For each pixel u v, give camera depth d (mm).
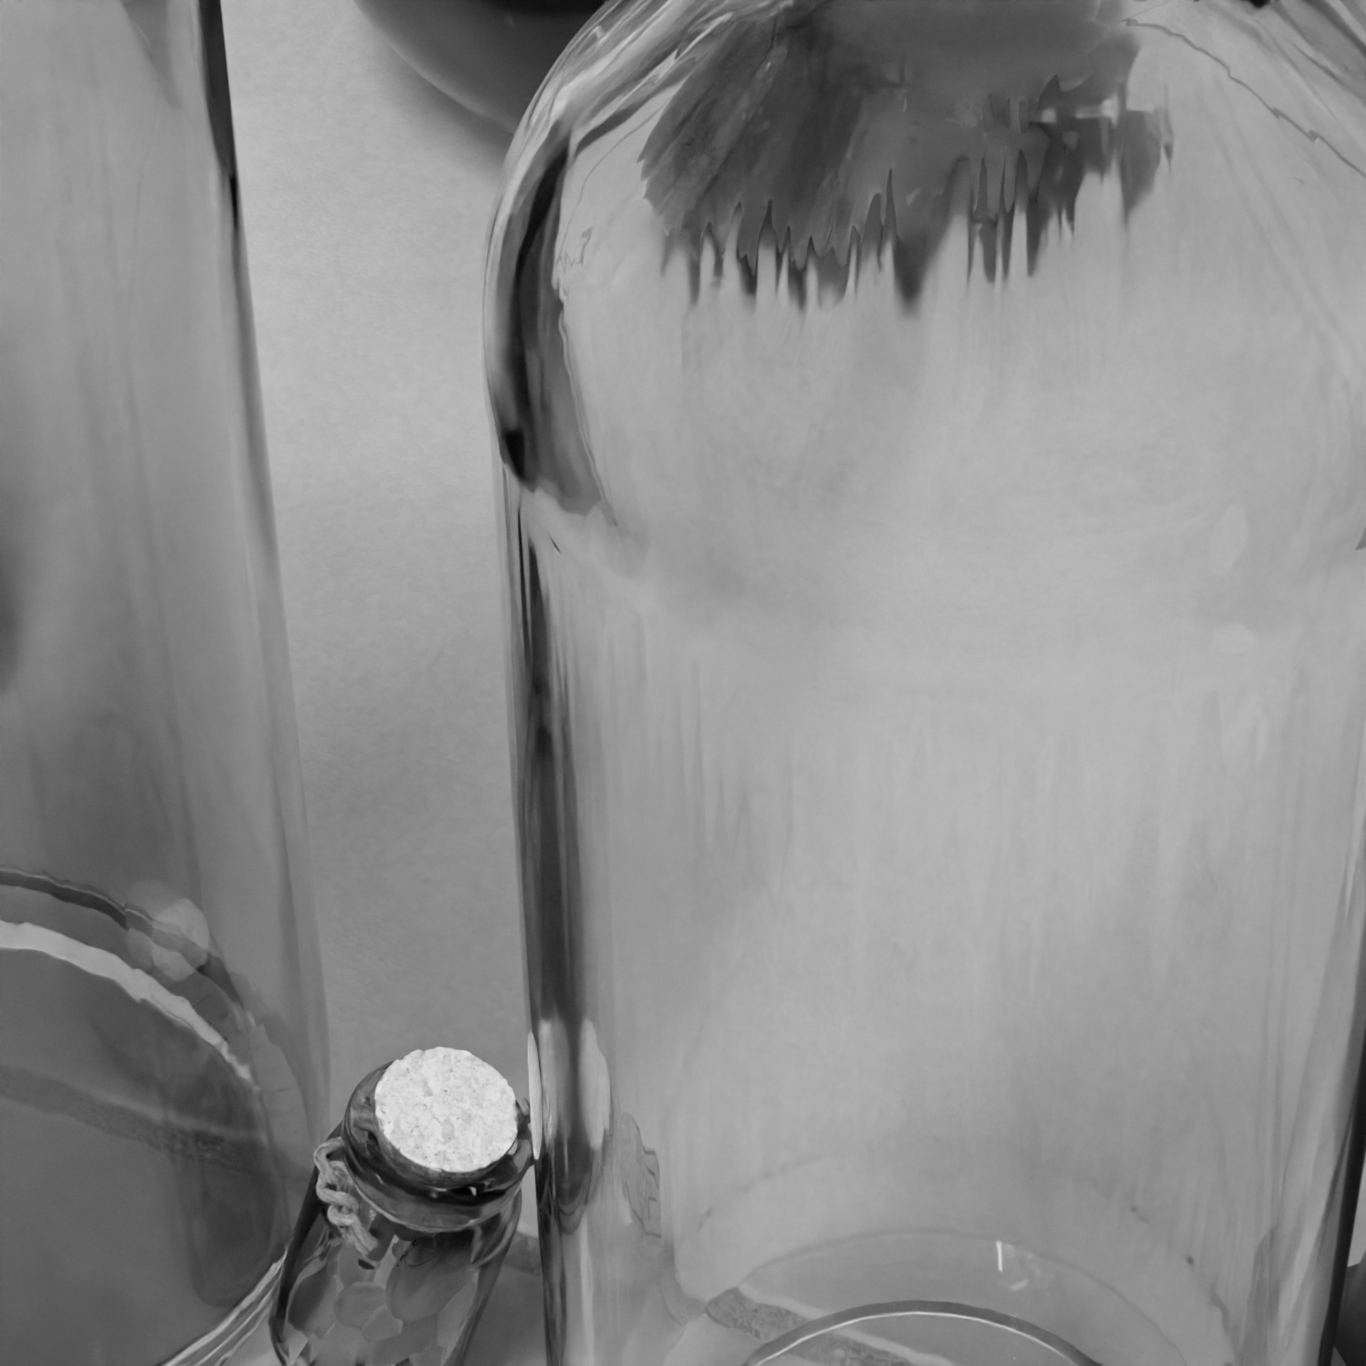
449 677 517
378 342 565
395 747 509
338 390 557
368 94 605
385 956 484
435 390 557
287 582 530
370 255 578
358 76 609
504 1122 410
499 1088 413
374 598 528
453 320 568
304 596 528
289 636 523
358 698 515
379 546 535
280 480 544
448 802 502
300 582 530
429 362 562
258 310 570
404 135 598
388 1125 407
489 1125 410
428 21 561
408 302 571
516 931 487
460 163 593
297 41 615
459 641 522
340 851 496
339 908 490
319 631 524
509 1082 470
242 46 614
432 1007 478
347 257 578
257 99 605
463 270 576
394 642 522
